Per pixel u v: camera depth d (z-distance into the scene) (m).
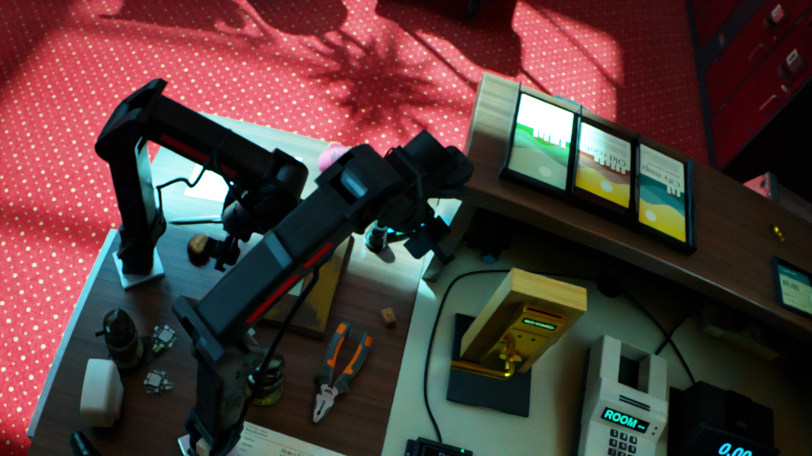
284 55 2.355
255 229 1.012
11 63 2.039
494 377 1.180
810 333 1.160
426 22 2.613
